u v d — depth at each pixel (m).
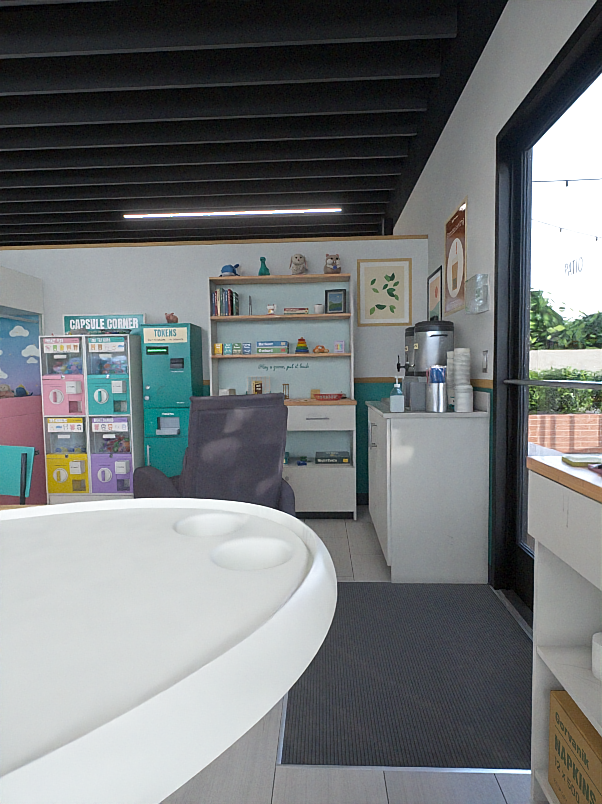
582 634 1.186
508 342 2.300
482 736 1.436
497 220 2.280
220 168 4.999
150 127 4.200
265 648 0.368
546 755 1.210
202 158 4.599
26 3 2.605
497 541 2.368
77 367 3.616
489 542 2.453
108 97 3.798
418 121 4.071
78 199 5.515
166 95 3.777
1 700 0.315
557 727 1.123
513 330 2.285
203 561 0.543
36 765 0.250
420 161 4.011
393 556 2.467
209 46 2.962
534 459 1.142
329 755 1.374
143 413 3.759
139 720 0.286
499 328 2.299
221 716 0.318
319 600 0.457
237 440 2.307
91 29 2.972
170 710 0.299
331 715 1.533
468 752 1.377
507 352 2.305
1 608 0.440
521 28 1.991
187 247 3.857
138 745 0.278
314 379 3.859
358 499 3.927
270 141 4.560
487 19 2.388
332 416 3.464
